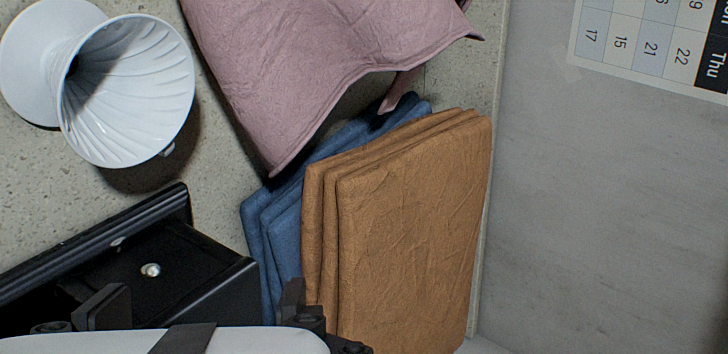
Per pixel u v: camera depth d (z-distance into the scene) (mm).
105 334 204
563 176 865
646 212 818
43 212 535
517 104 860
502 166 915
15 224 520
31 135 506
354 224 662
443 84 891
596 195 849
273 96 549
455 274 854
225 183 679
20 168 508
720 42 689
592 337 949
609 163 819
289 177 726
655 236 825
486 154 832
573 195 868
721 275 796
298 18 540
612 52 758
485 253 1001
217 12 503
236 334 199
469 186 813
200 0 495
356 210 658
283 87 552
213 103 633
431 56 571
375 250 700
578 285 925
